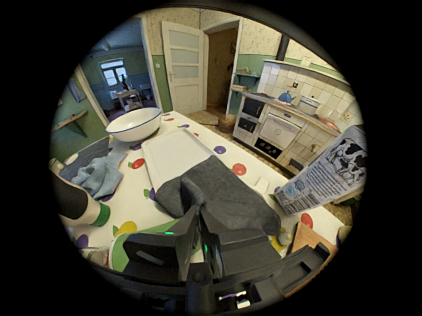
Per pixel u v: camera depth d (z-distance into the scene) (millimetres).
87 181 139
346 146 61
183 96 2055
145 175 230
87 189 151
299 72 721
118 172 214
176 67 1506
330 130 530
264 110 974
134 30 1352
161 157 277
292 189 150
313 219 150
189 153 295
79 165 223
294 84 819
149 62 1193
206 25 1106
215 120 2244
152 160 267
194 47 1400
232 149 322
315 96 728
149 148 305
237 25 915
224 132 1800
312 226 139
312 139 708
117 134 240
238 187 181
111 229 127
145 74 3548
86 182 136
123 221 144
